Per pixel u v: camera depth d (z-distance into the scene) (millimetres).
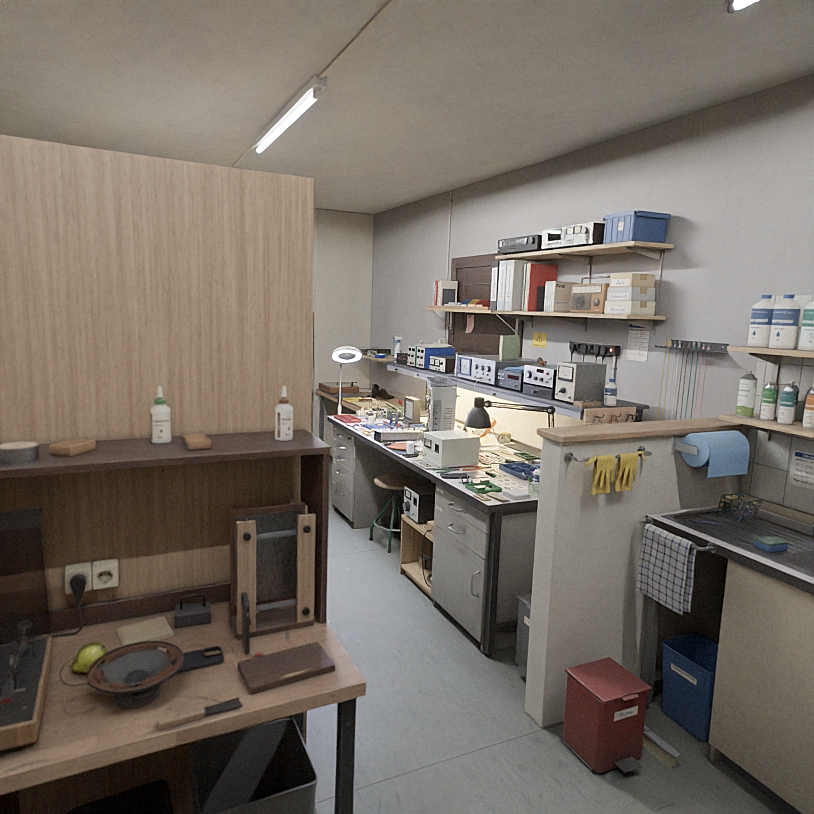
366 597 3699
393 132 3559
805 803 2135
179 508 1882
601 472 2467
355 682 1575
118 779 1938
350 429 4646
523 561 3166
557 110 3086
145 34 2400
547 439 2499
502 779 2330
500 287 4089
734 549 2305
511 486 3283
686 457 2645
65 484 1741
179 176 1738
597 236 3330
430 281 5611
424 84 2786
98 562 1794
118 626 1809
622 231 3163
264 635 1780
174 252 1763
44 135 4009
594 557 2595
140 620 1845
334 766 2362
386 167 4453
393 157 4149
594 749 2367
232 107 3228
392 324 6403
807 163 2602
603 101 2942
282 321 1923
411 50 2429
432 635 3302
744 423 2633
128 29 2365
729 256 2923
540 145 3736
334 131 3585
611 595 2672
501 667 3036
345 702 1612
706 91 2792
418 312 5852
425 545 4076
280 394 1957
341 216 6576
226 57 2578
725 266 2943
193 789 1800
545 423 4057
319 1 2075
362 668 2985
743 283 2864
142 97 3144
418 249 5805
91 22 2326
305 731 2189
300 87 2887
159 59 2638
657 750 2483
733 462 2614
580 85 2745
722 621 2375
